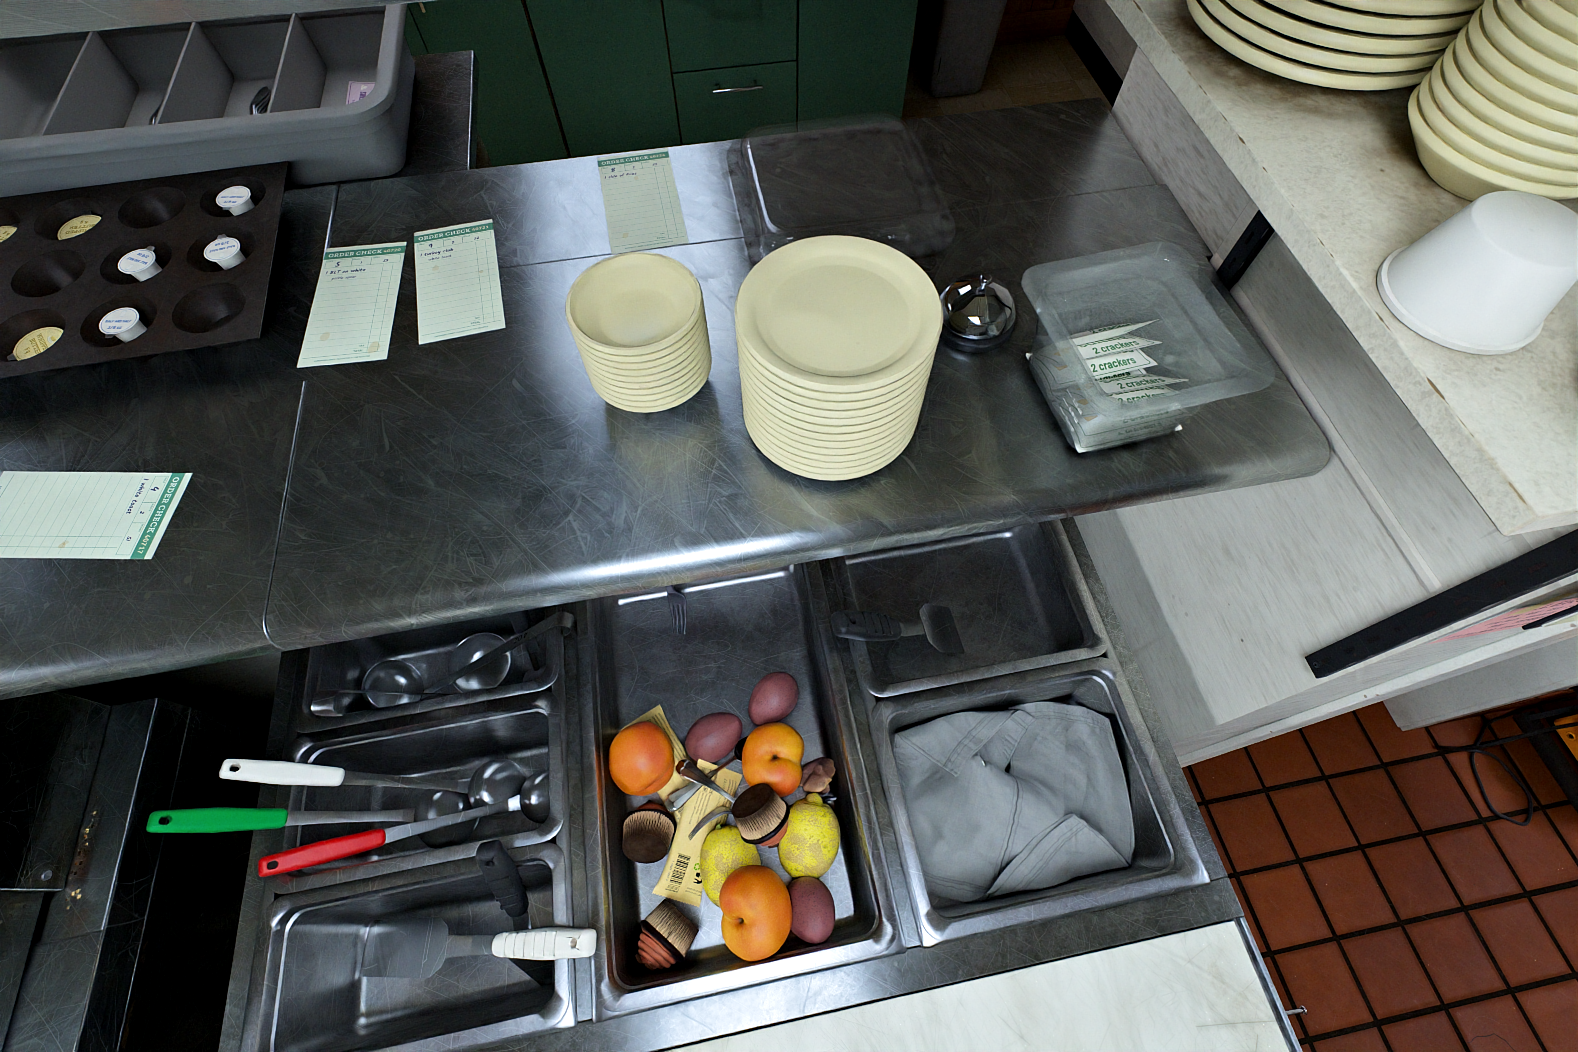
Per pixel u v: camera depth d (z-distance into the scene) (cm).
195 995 82.9
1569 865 158.5
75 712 79.3
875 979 74.4
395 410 67.7
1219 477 65.5
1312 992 147.1
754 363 53.8
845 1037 72.2
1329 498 68.5
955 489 63.7
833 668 89.3
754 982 73.8
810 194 82.5
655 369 59.7
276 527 61.7
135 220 77.5
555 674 88.8
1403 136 45.3
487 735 92.5
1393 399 60.5
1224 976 74.8
